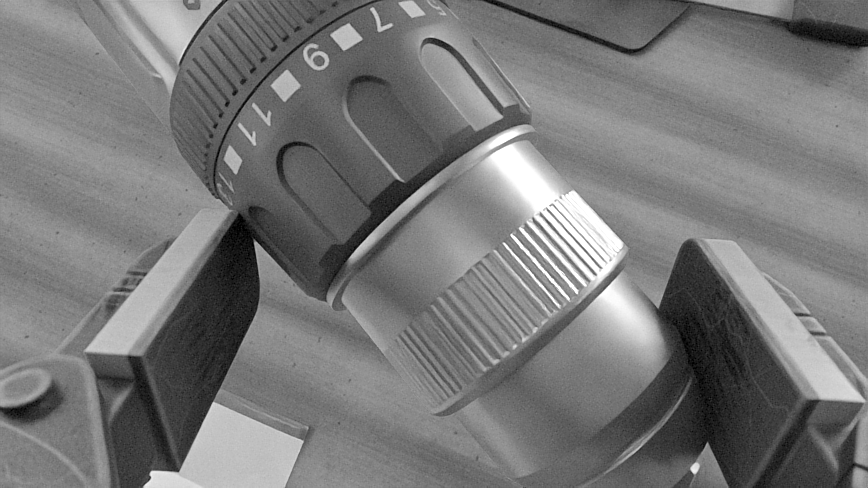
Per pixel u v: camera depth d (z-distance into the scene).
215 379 0.084
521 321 0.074
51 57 0.332
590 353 0.076
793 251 0.294
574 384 0.076
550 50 0.324
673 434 0.077
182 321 0.072
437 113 0.077
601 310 0.079
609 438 0.075
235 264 0.090
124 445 0.062
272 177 0.080
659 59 0.321
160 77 0.090
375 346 0.289
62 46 0.333
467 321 0.076
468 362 0.077
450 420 0.280
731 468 0.075
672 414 0.077
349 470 0.276
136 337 0.064
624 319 0.080
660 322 0.084
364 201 0.076
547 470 0.078
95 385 0.057
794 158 0.306
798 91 0.314
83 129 0.321
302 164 0.079
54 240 0.306
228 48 0.079
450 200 0.078
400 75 0.077
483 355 0.076
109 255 0.304
